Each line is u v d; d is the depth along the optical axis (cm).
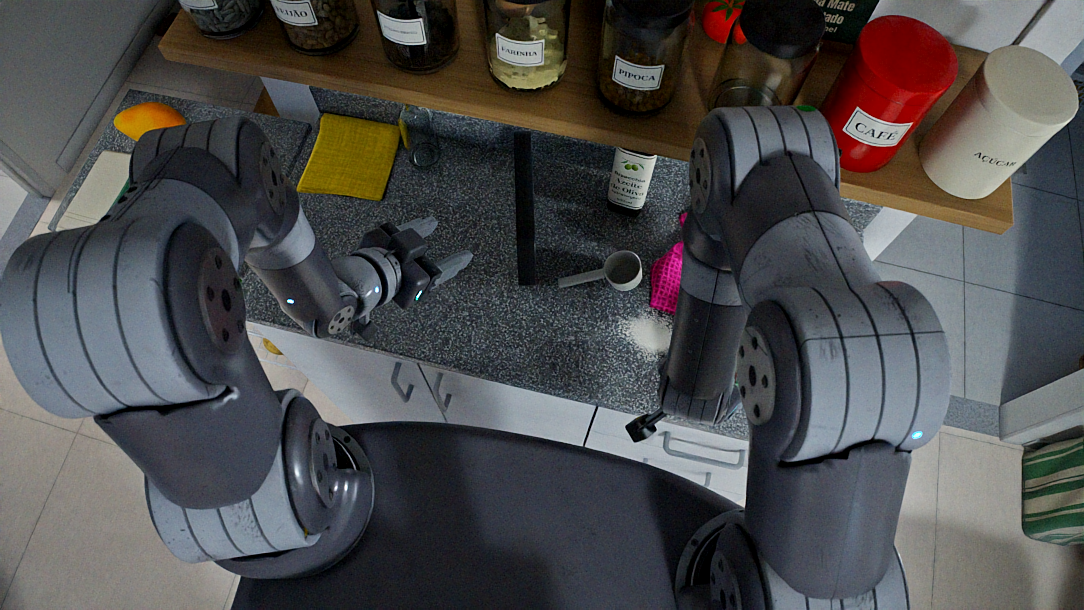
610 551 53.0
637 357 103.7
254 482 38.9
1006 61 59.5
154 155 41.9
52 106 208.2
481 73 74.0
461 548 52.9
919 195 68.9
